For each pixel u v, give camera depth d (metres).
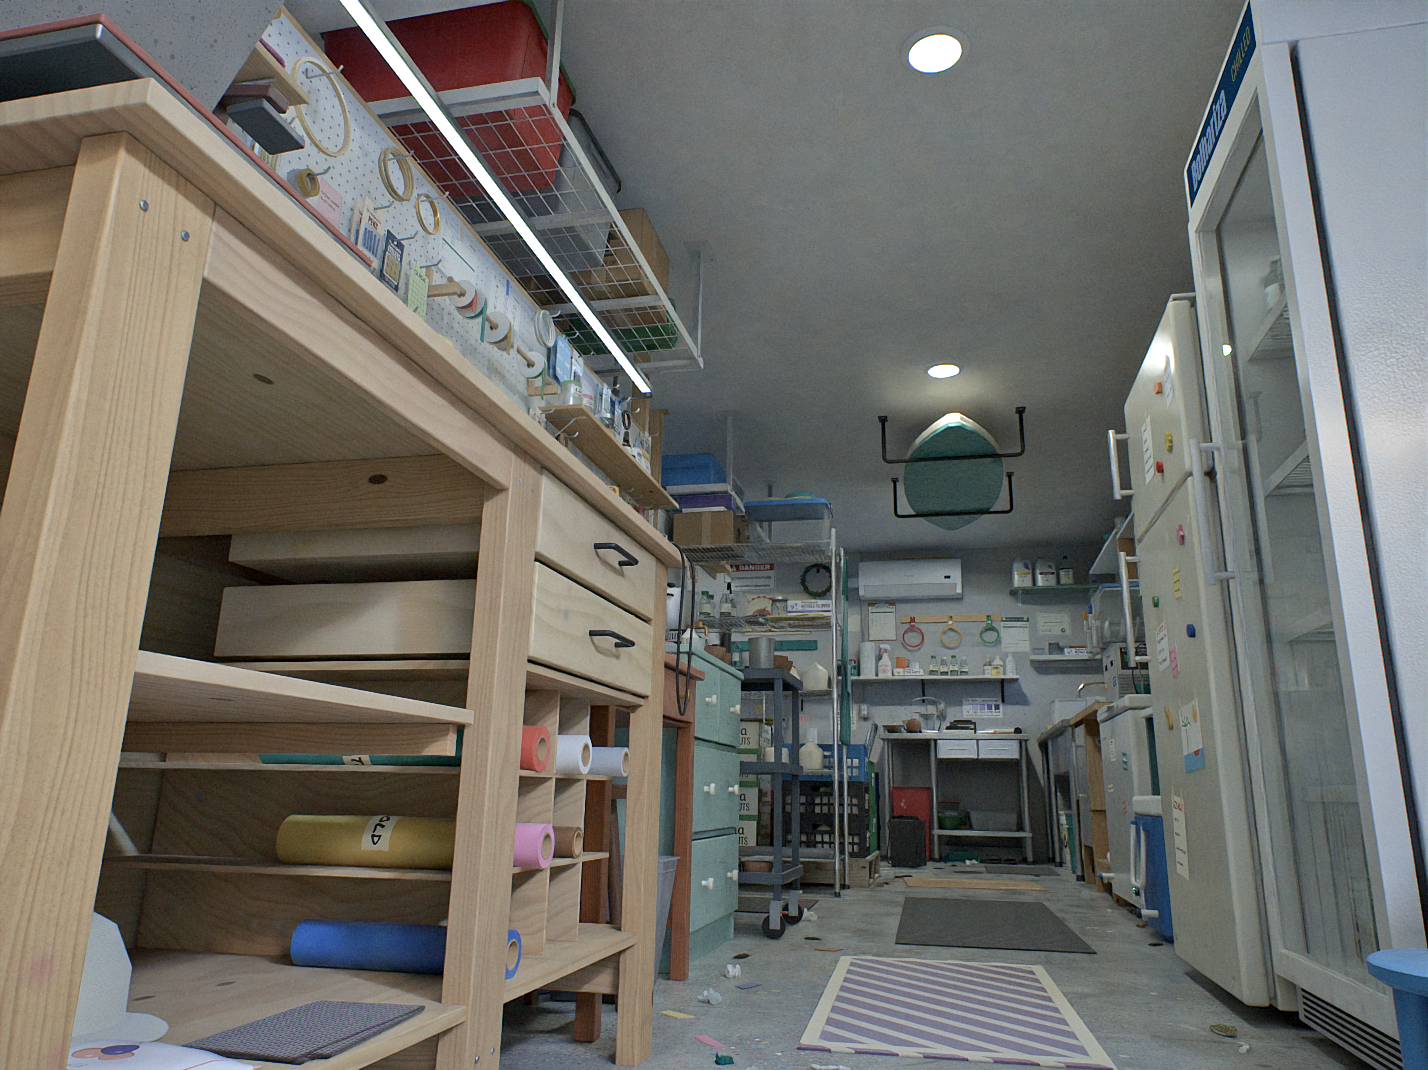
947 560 7.961
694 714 2.602
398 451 1.319
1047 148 3.124
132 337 0.676
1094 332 4.346
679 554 1.912
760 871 3.237
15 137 0.690
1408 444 1.620
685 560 1.954
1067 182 3.294
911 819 6.537
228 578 1.694
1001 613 7.960
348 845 1.316
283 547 1.439
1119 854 4.185
